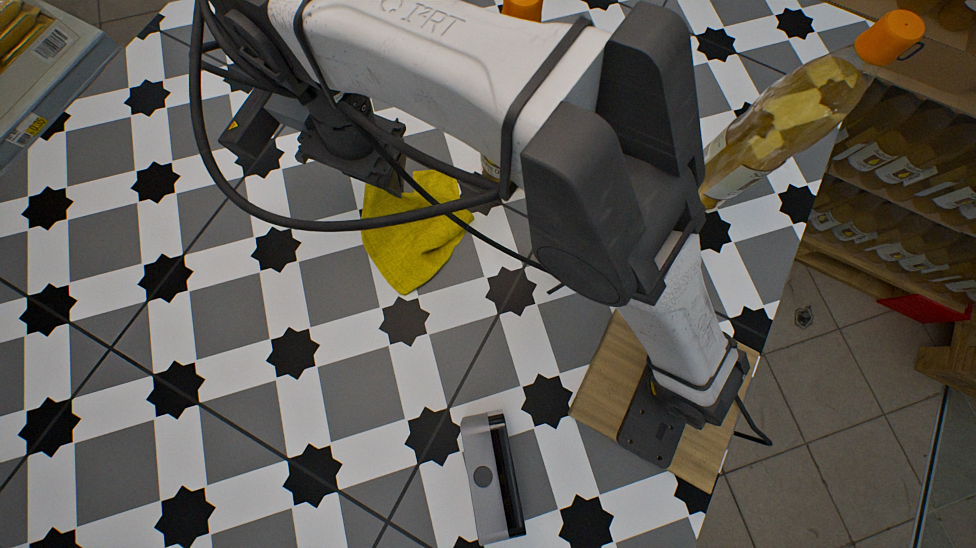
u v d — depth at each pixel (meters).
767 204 0.573
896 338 1.436
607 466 0.480
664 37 0.146
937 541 1.270
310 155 0.379
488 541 0.403
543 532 0.460
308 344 0.511
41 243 0.539
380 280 0.534
